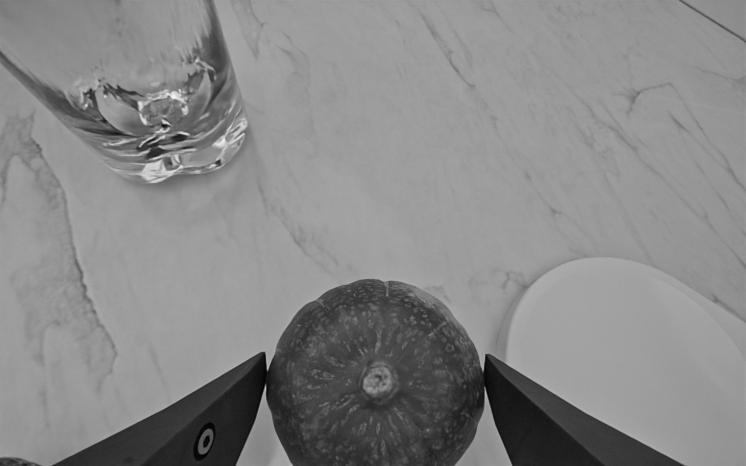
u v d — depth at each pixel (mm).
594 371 151
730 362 152
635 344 157
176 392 138
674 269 180
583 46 247
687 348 156
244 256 163
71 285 151
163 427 77
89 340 143
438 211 182
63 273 153
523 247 178
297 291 159
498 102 217
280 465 131
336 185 183
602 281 163
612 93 229
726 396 147
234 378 100
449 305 162
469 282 167
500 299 165
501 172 196
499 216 184
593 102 225
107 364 140
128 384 138
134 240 162
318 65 217
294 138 193
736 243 190
